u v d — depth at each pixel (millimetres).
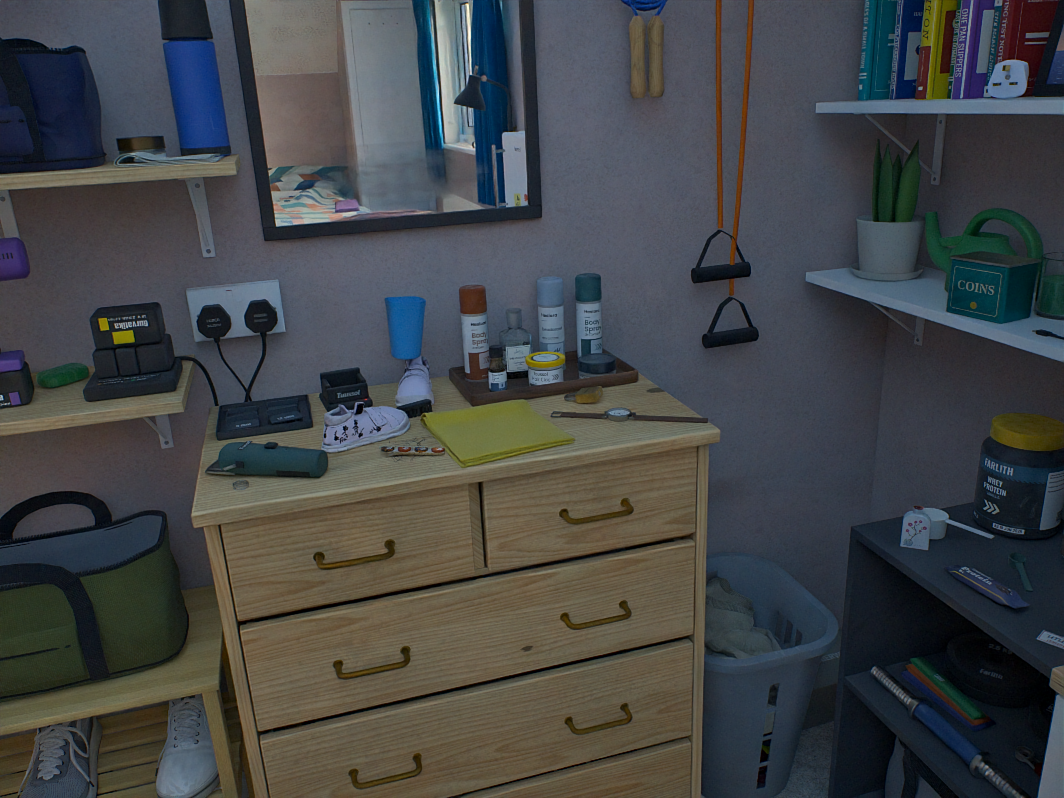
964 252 1451
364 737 1283
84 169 1168
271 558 1155
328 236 1473
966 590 1277
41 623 1262
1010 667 1499
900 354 1833
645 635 1374
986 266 1304
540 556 1274
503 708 1339
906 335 1808
